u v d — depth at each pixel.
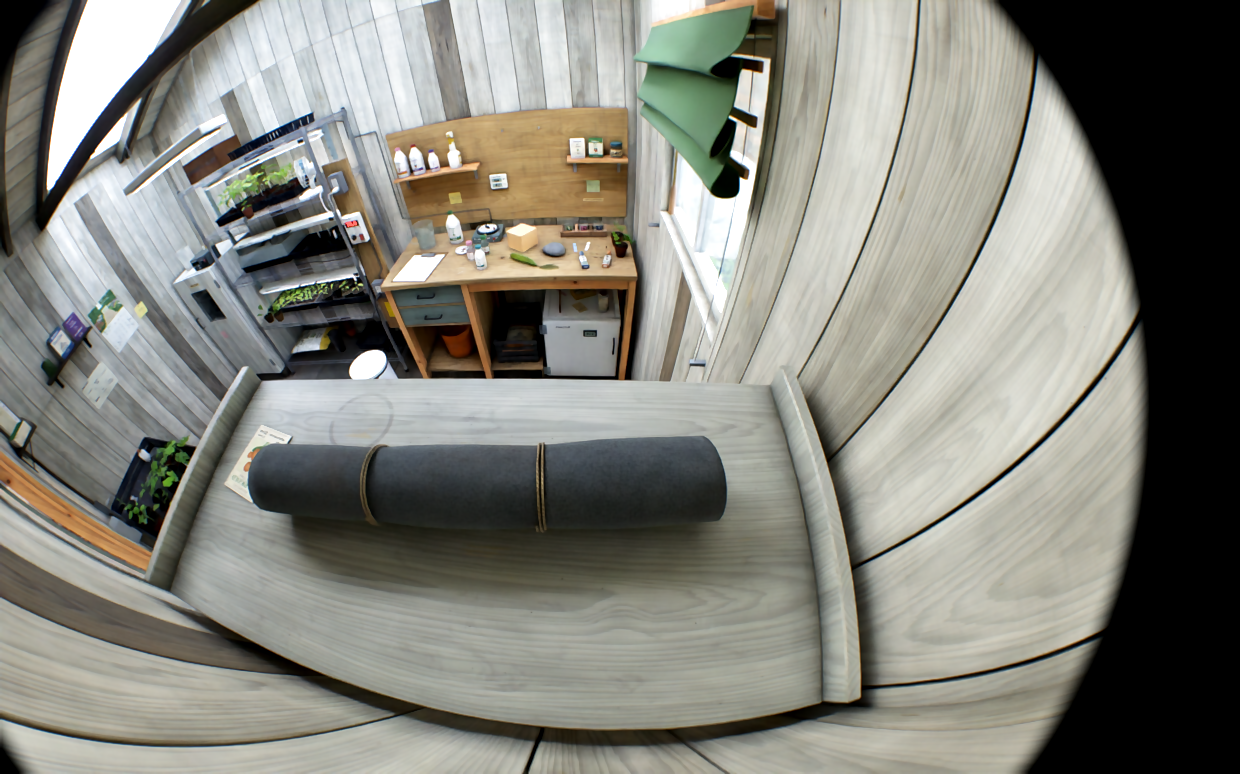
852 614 0.221
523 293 2.651
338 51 1.267
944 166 0.125
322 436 0.473
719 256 2.408
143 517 1.239
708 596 0.300
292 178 1.932
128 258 1.566
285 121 1.586
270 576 0.352
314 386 0.537
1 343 0.616
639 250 1.929
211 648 0.247
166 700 0.097
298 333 3.034
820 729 0.171
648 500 0.298
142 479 1.533
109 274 1.427
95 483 1.393
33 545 0.129
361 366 2.221
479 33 1.244
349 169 1.527
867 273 0.272
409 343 2.349
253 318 2.411
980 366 0.134
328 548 0.372
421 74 1.434
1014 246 0.080
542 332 2.210
